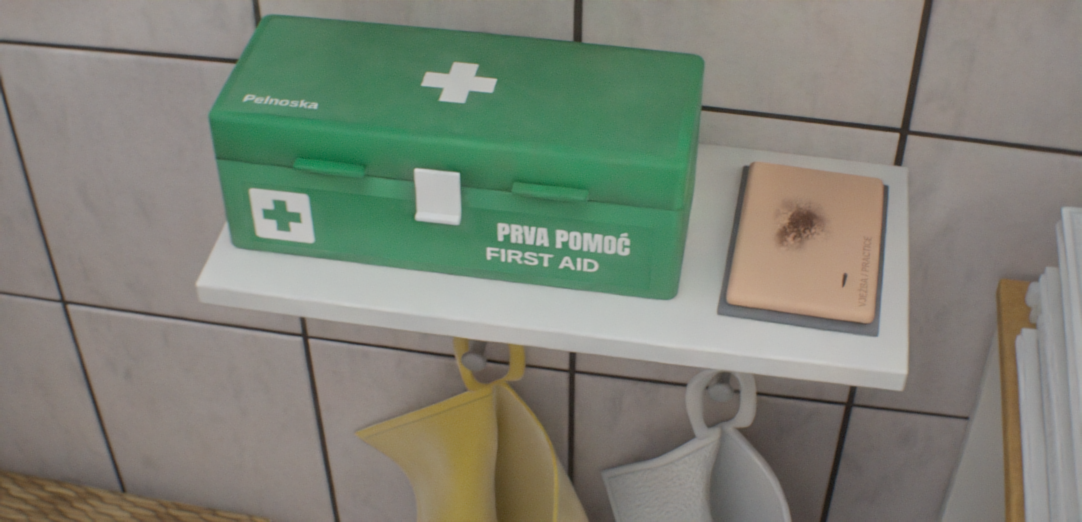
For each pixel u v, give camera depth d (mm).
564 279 845
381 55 848
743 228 871
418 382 1154
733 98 925
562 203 807
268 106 813
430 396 1163
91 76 998
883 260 865
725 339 823
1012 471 855
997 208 947
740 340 823
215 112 810
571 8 901
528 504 1229
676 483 1102
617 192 795
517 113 809
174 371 1198
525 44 856
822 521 1193
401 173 811
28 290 1162
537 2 901
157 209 1075
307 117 806
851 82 902
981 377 1051
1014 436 875
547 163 790
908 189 920
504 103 815
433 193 809
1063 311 845
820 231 869
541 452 1159
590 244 823
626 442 1161
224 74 979
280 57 847
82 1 955
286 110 810
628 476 1156
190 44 966
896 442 1112
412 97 819
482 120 804
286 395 1193
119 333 1177
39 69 1002
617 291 844
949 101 898
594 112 810
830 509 1179
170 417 1241
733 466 1114
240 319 1140
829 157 943
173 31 960
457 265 851
